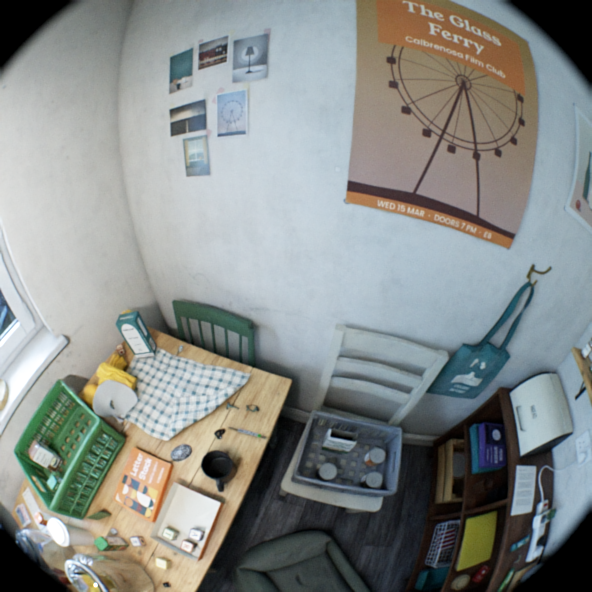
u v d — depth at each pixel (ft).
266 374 2.705
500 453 1.969
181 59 1.245
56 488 0.778
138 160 2.106
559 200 0.913
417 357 2.263
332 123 1.453
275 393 2.504
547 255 1.251
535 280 1.336
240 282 2.734
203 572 0.831
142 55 1.184
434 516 2.149
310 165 1.722
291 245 2.235
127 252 2.798
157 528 1.079
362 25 0.794
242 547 2.273
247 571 1.645
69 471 0.926
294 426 4.398
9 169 0.695
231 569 1.840
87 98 1.184
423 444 3.805
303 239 2.157
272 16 0.877
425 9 0.446
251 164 1.854
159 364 2.669
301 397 3.909
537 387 1.654
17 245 1.115
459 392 2.476
